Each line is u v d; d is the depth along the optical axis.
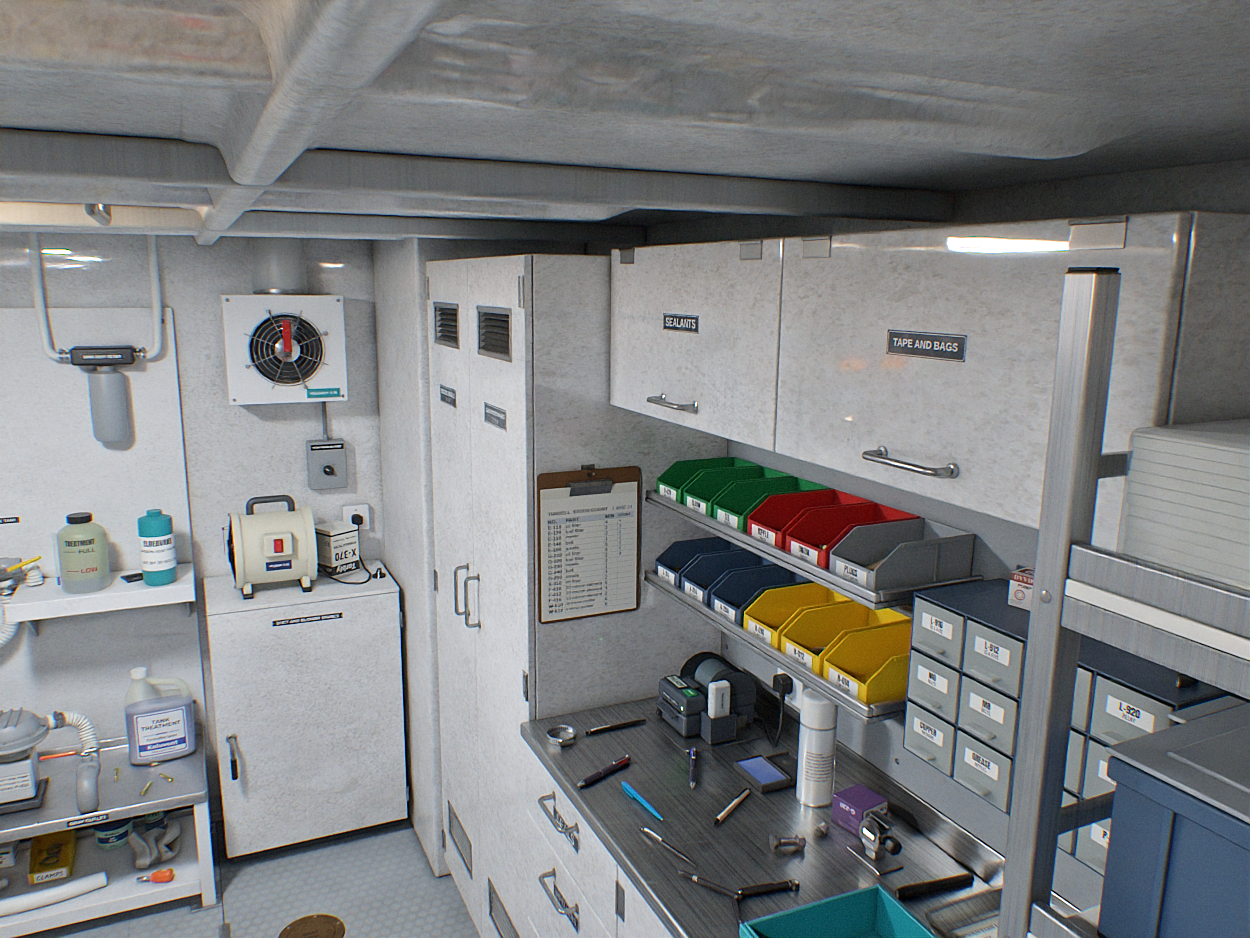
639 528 2.010
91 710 2.935
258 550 2.786
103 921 2.675
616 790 1.709
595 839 1.648
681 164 1.146
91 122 0.879
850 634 1.485
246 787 2.858
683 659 2.121
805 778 1.659
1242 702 0.860
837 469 1.258
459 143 0.992
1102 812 0.842
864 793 1.612
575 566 1.946
